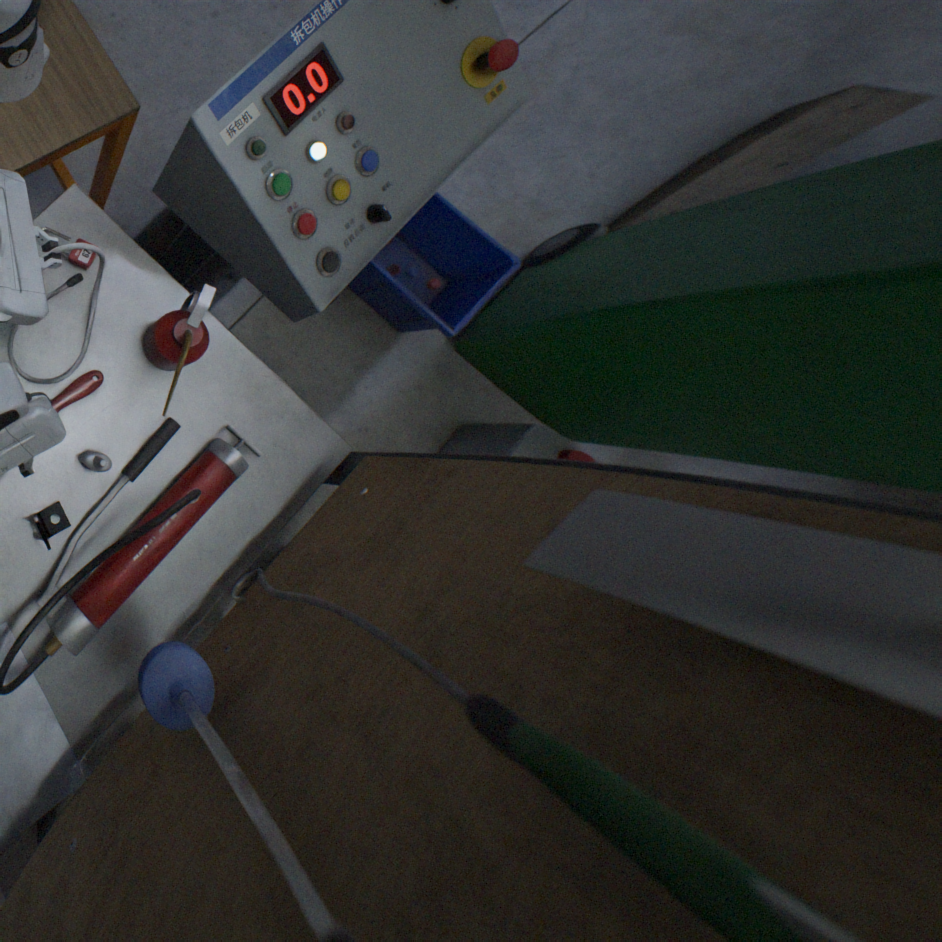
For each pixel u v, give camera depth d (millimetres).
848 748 352
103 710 820
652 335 1333
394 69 871
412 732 436
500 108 941
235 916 454
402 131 887
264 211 824
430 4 879
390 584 557
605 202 1931
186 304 932
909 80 2002
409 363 1800
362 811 427
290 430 913
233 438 908
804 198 1366
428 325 1669
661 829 303
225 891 468
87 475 890
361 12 844
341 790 445
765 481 1757
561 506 494
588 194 1937
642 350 1373
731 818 348
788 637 342
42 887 640
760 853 341
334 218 862
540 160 1962
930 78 2002
